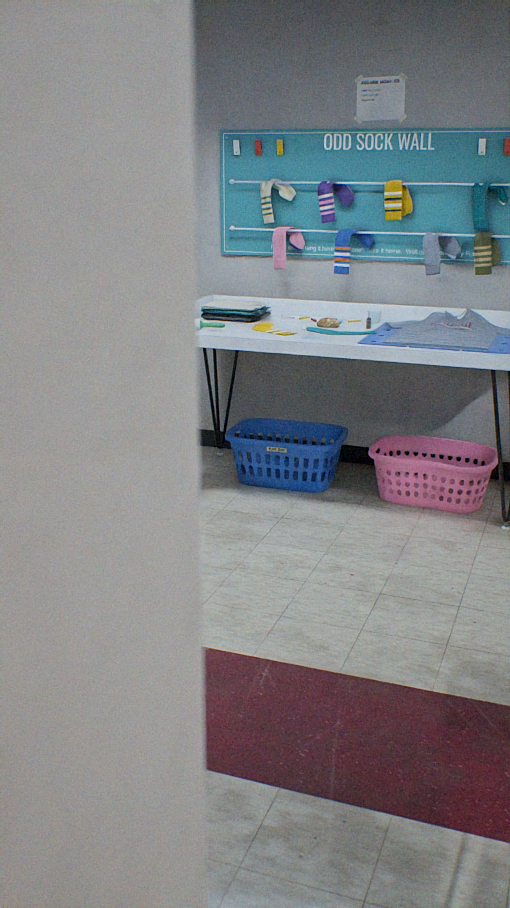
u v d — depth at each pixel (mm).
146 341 617
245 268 4941
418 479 4362
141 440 625
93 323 547
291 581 3621
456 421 4778
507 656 3076
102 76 527
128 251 579
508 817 2320
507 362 3827
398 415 4878
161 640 694
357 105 4495
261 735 2649
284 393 5071
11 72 447
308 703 2806
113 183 552
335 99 4526
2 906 521
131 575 633
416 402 4824
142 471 632
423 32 4300
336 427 4790
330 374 4946
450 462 4627
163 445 660
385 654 3086
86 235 529
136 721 667
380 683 2914
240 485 4691
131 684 652
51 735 553
